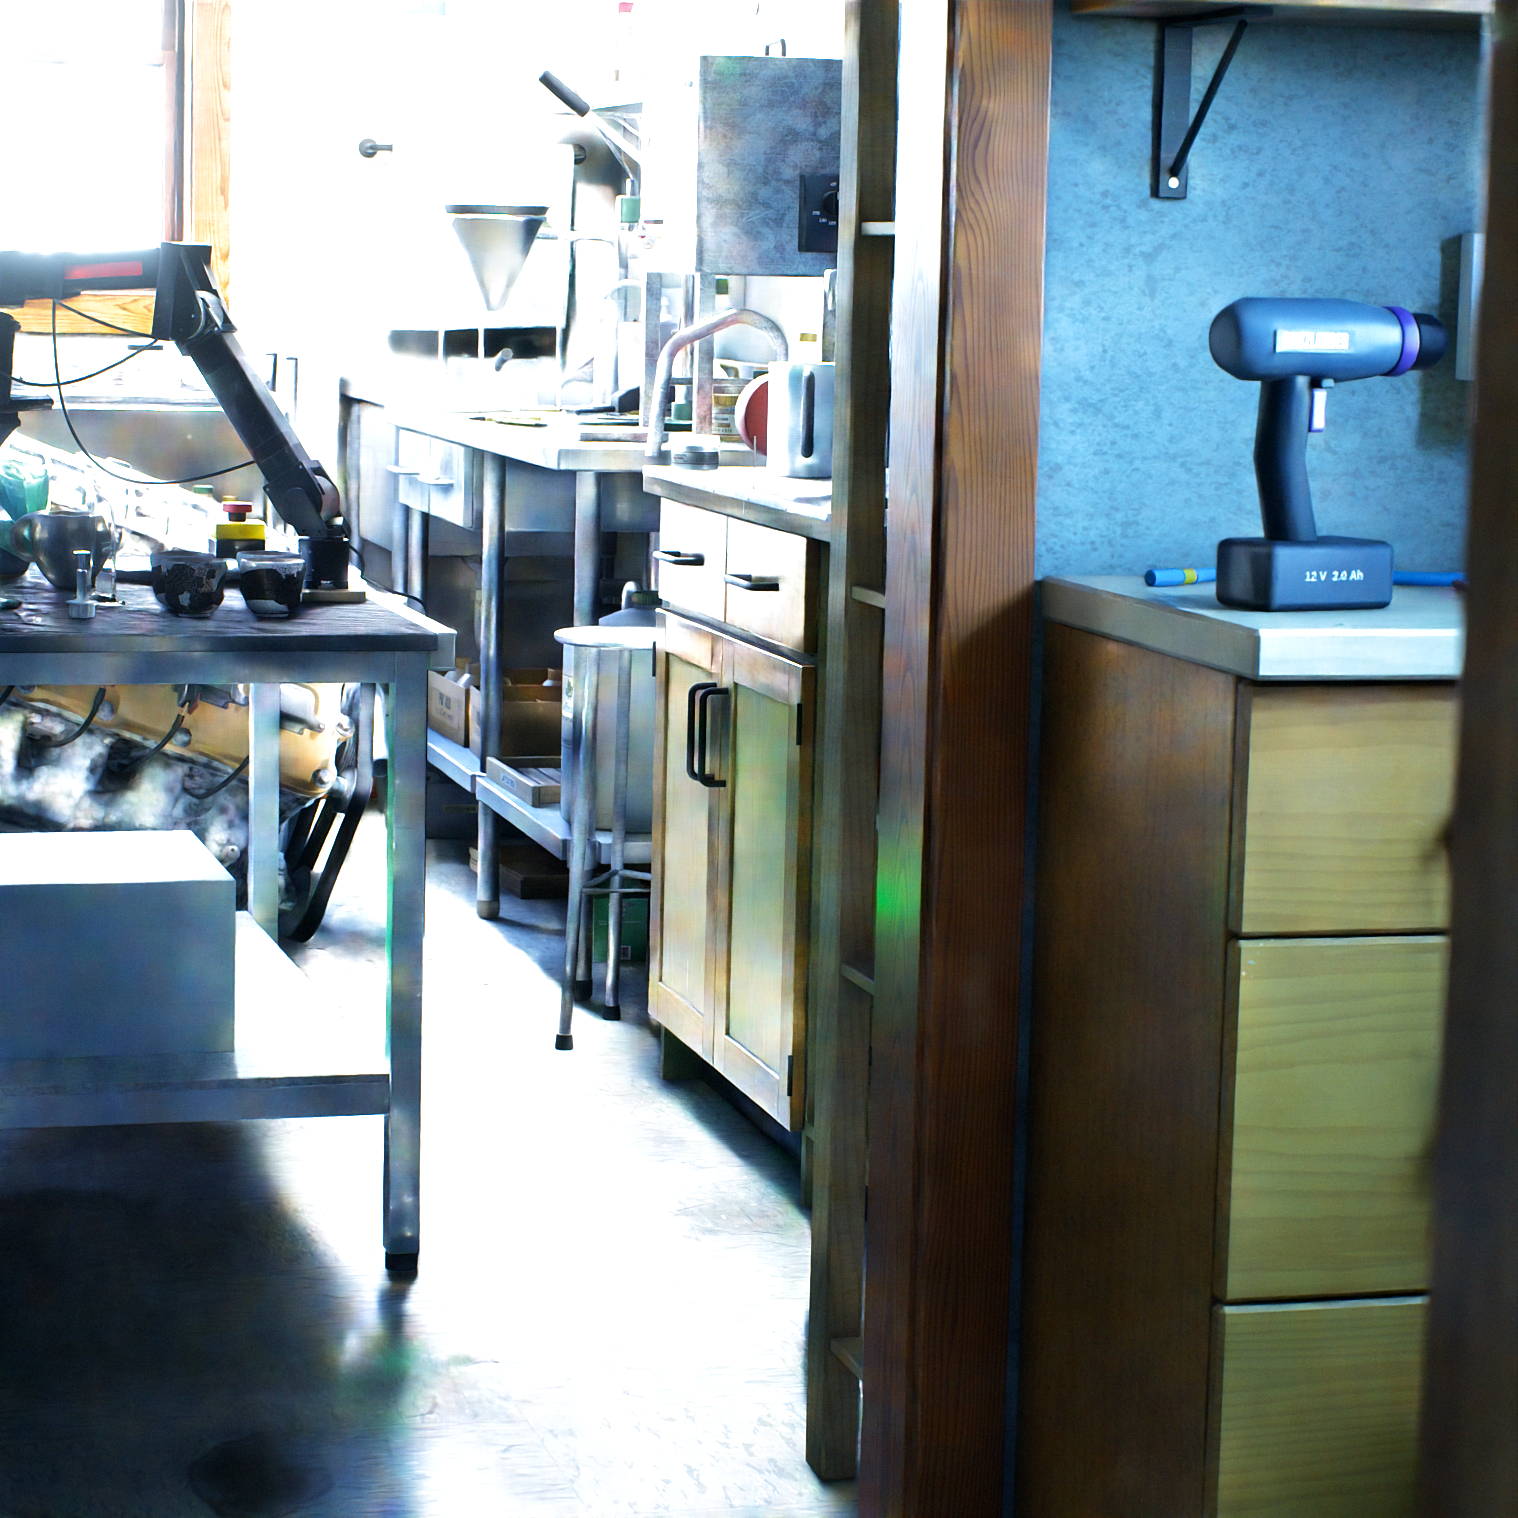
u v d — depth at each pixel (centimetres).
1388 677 262.6
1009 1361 310.5
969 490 298.1
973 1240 306.4
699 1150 491.3
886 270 344.5
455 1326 407.5
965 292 295.9
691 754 493.9
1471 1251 84.7
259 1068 426.2
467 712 692.6
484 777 655.7
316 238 783.6
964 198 294.9
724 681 489.6
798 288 667.3
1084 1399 295.0
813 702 455.2
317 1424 372.1
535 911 668.3
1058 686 299.3
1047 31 294.9
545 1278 427.6
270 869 524.3
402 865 423.0
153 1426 370.0
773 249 583.0
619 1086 528.2
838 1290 356.2
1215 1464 269.7
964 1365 307.6
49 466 607.8
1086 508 302.6
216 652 414.2
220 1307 412.5
